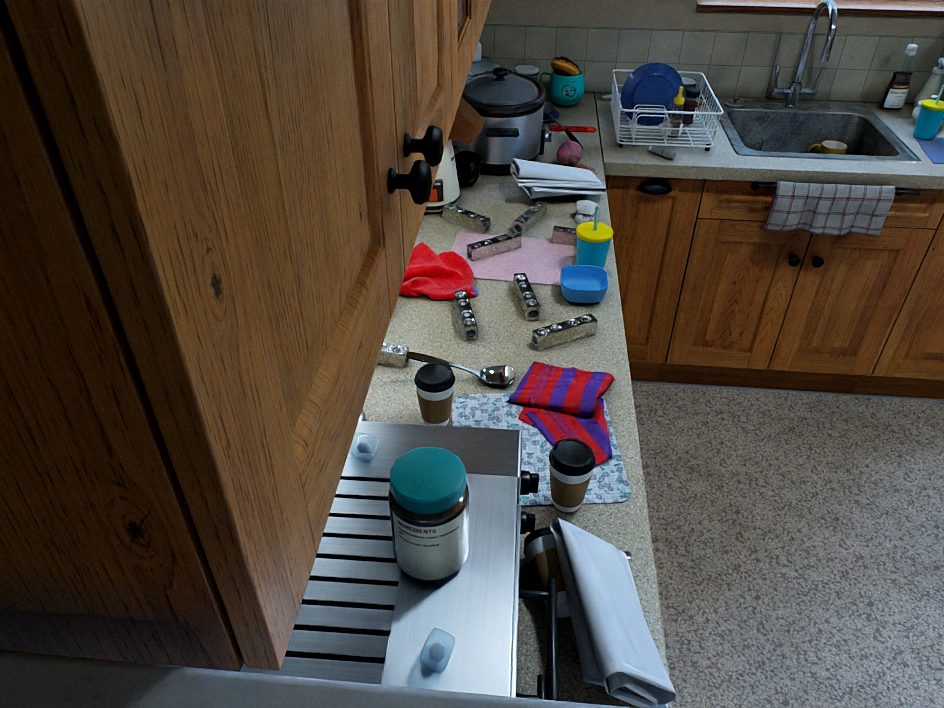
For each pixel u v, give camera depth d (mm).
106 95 185
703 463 2402
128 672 297
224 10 262
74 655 364
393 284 600
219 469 270
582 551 899
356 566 757
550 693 719
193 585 315
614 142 2221
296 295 355
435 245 1705
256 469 308
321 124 376
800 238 2235
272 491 330
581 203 1783
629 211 2240
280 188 322
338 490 840
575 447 1027
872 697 1779
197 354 246
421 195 548
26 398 252
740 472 2371
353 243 460
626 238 2298
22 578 324
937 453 2445
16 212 205
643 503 1085
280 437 337
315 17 356
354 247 467
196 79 233
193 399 247
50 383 246
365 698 289
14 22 174
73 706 286
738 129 2497
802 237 2233
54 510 290
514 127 1924
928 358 2475
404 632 698
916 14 2341
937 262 2244
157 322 227
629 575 956
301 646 686
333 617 710
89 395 248
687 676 1819
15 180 199
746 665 1843
